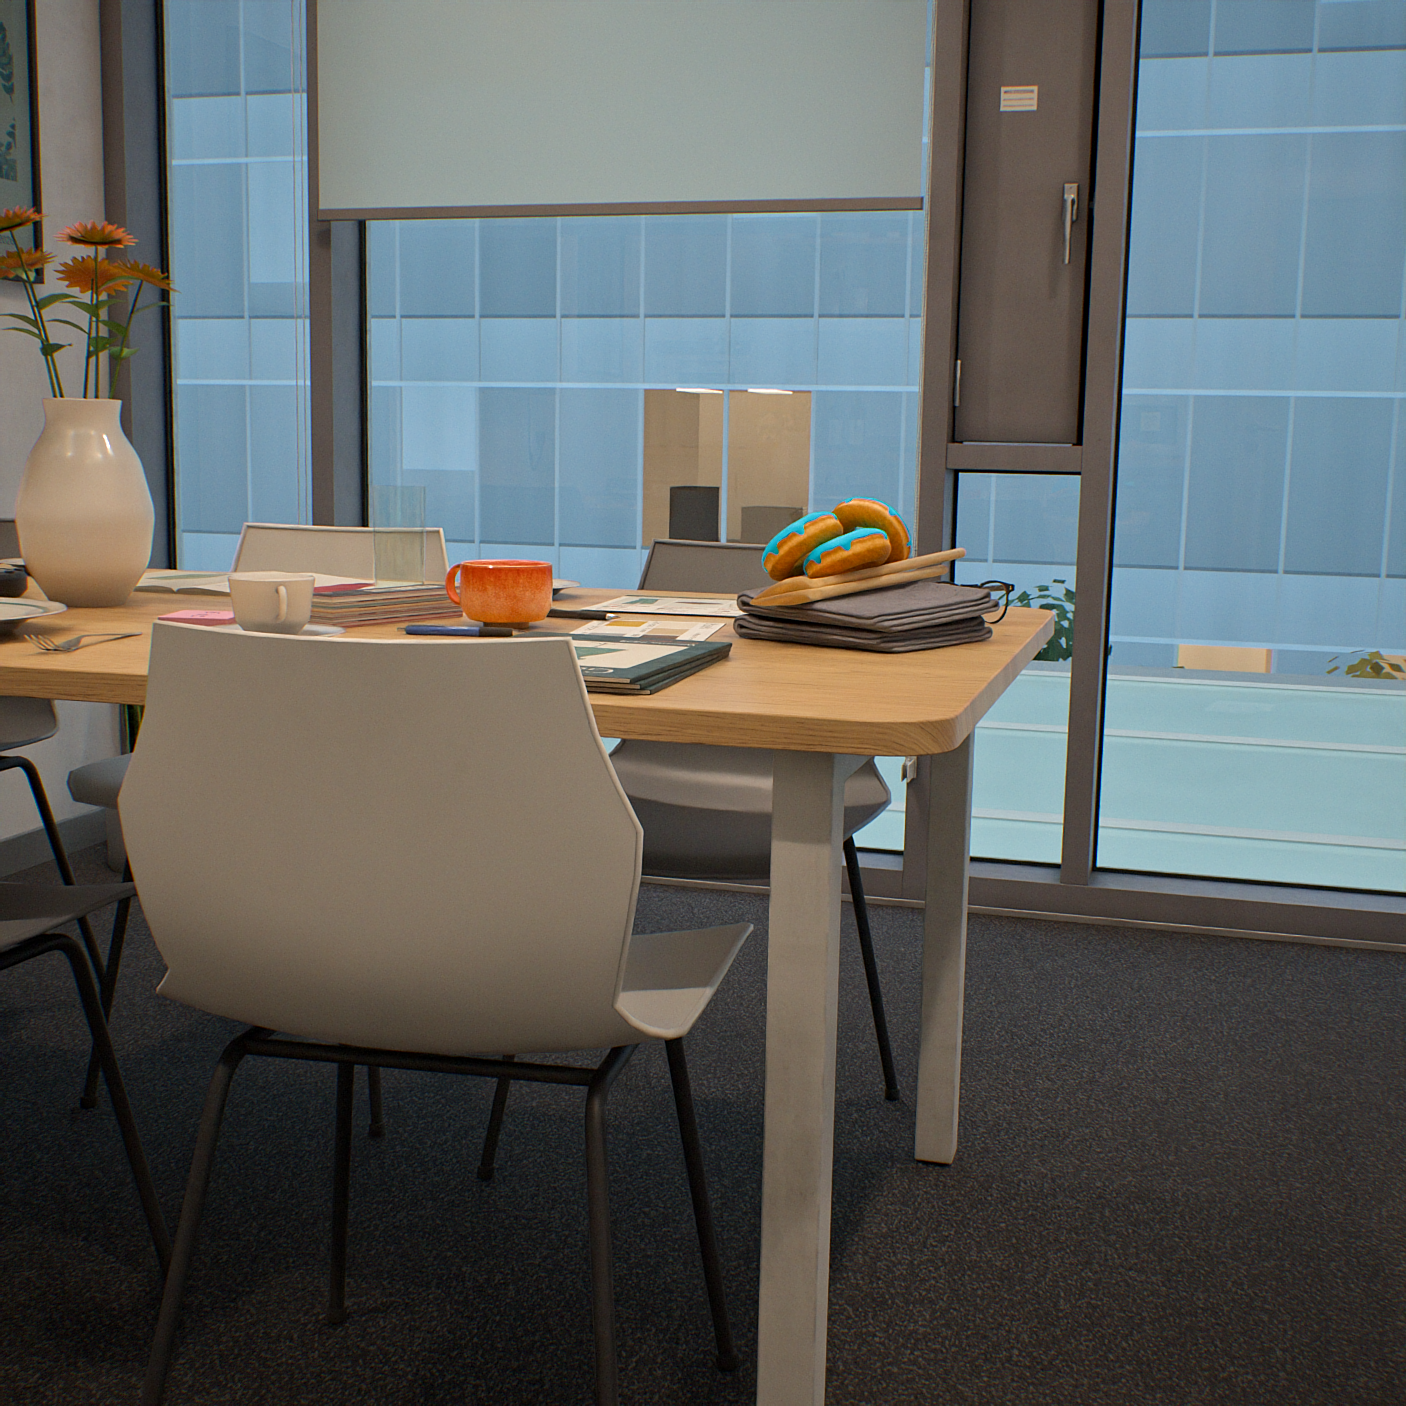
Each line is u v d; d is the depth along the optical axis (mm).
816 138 3401
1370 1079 2649
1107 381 3345
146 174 3945
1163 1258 2050
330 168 3695
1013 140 3399
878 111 3361
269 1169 2251
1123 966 3207
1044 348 3438
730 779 2468
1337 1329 1889
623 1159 2305
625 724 1368
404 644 1246
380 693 1260
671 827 2254
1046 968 3186
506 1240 2065
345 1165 1796
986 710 1532
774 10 3389
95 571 2005
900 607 1757
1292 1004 3003
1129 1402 1737
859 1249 2060
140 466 2051
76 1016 2822
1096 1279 1995
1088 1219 2151
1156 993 3051
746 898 3636
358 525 3955
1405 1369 1808
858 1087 2580
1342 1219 2162
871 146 3374
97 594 2026
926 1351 1830
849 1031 2825
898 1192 2219
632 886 1298
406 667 1251
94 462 1991
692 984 1535
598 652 1571
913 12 3316
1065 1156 2341
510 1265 2003
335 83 3665
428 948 1316
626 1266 2006
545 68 3533
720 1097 2530
